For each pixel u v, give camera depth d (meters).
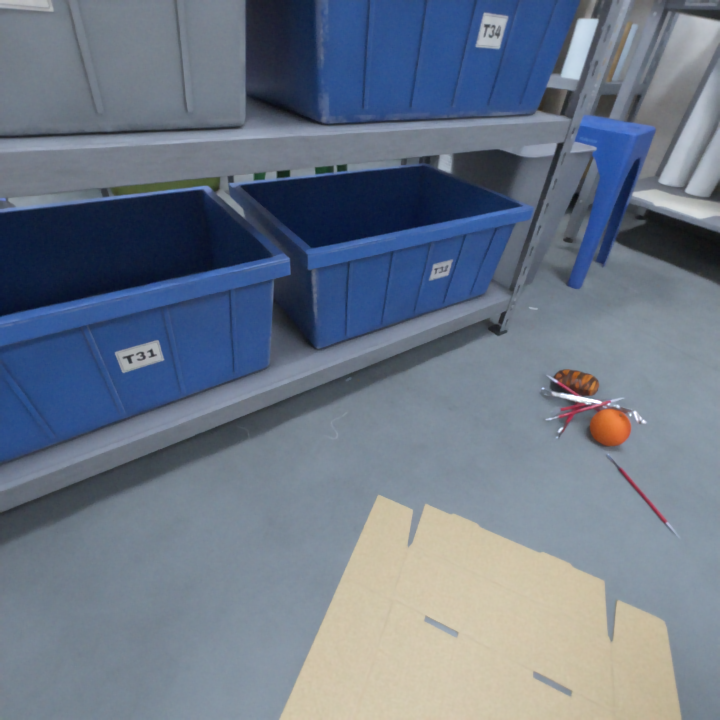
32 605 0.551
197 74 0.457
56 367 0.534
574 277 1.384
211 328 0.641
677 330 1.229
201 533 0.644
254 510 0.681
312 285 0.719
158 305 0.547
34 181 0.395
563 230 1.841
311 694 0.495
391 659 0.529
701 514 0.734
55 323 0.485
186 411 0.680
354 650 0.534
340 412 0.869
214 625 0.548
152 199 0.811
